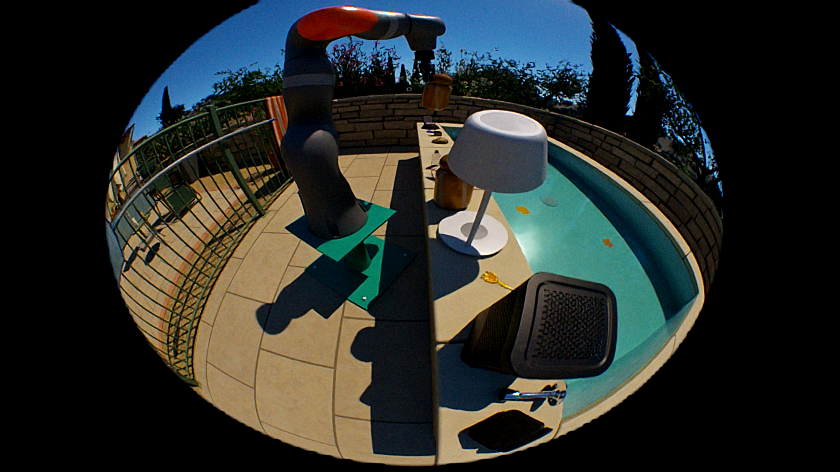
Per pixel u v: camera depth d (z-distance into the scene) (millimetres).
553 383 155
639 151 939
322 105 369
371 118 2312
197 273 761
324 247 588
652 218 613
